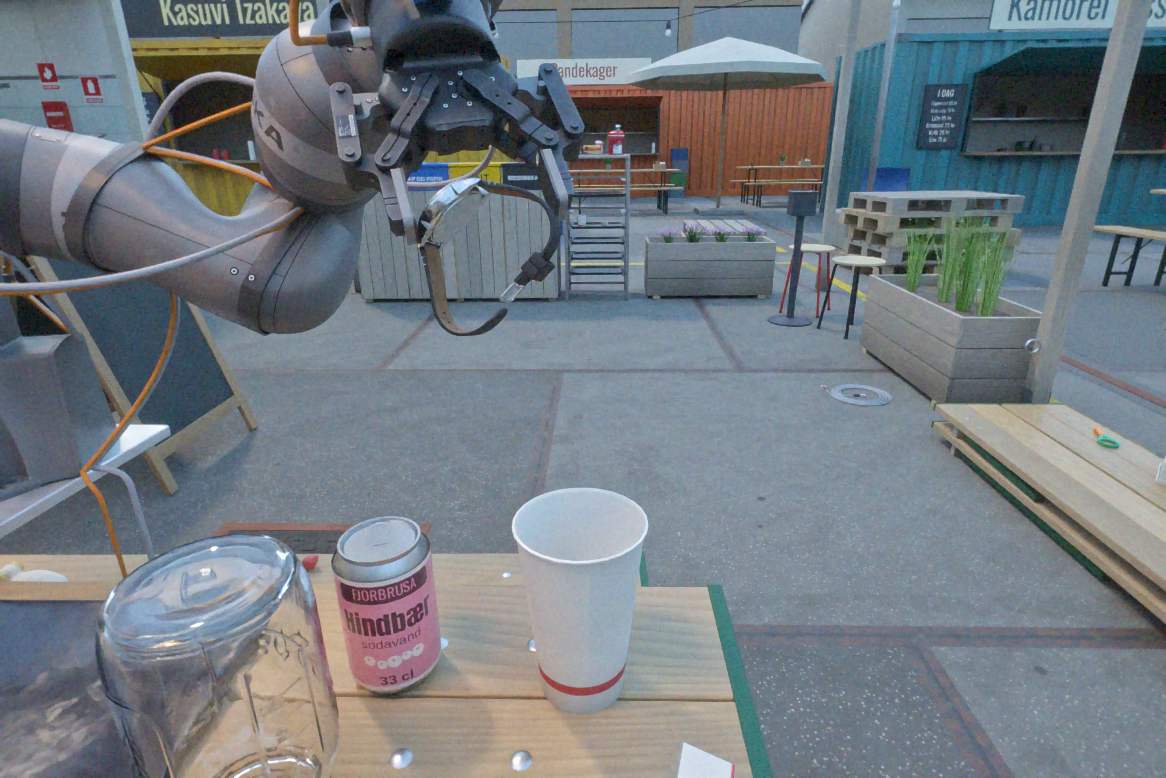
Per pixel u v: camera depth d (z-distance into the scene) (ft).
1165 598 5.148
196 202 2.224
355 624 1.400
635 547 1.287
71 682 1.528
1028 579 5.782
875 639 5.096
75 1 15.665
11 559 3.649
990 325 8.891
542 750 1.349
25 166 2.011
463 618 1.733
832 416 9.327
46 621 1.681
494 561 3.586
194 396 8.117
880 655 4.935
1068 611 5.380
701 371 11.268
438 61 1.255
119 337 7.219
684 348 12.577
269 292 2.178
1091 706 4.468
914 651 4.971
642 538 1.312
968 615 5.346
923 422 9.092
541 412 9.578
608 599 1.303
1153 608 5.108
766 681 4.706
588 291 16.494
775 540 6.395
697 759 0.825
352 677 1.542
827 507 6.971
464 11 1.225
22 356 2.274
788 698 4.559
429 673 1.531
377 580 1.359
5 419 2.272
